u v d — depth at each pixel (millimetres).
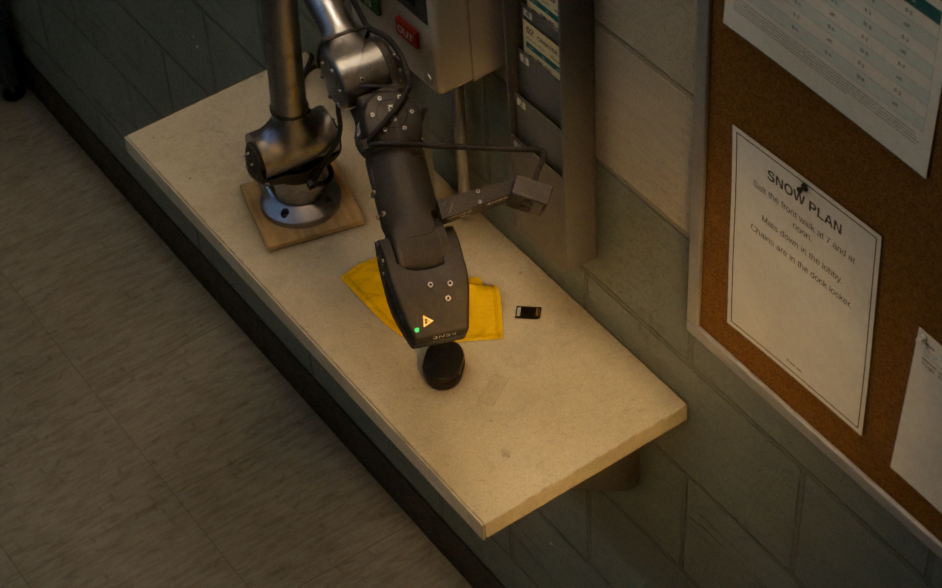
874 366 2023
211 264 3835
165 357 3809
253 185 2731
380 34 2258
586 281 2517
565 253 2421
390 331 2544
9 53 4289
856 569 2268
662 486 2602
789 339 2135
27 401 3746
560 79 2232
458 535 3354
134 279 3959
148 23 3501
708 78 2037
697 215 2176
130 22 3585
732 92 2015
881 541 2192
